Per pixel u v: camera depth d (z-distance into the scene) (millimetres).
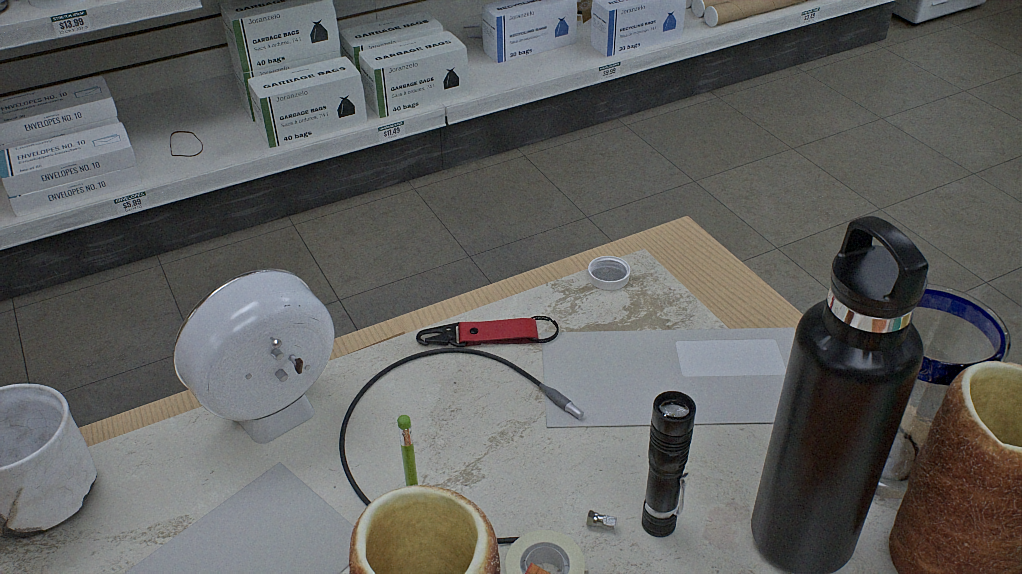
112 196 1982
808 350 561
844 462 587
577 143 2485
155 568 687
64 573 687
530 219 2232
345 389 822
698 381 820
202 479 750
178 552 697
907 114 2568
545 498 730
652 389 814
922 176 2340
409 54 2181
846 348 548
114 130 2007
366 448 771
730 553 690
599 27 2404
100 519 722
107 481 750
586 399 806
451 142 2362
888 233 520
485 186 2341
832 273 541
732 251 2126
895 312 524
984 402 625
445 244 2165
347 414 794
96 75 2241
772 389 811
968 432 574
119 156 1957
